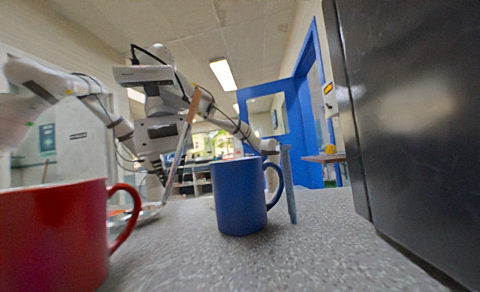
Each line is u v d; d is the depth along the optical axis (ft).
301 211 0.782
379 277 0.358
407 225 0.365
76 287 0.370
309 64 6.553
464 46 0.230
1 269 0.302
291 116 7.369
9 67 1.087
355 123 0.520
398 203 0.382
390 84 0.362
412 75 0.310
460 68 0.238
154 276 0.451
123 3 5.170
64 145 6.986
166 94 0.995
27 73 1.130
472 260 0.253
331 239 0.523
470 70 0.227
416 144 0.320
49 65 4.748
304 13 5.117
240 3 5.660
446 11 0.245
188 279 0.424
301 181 7.163
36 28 4.589
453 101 0.251
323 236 0.546
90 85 1.817
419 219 0.334
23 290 0.313
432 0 0.262
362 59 0.441
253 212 0.613
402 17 0.315
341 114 0.592
